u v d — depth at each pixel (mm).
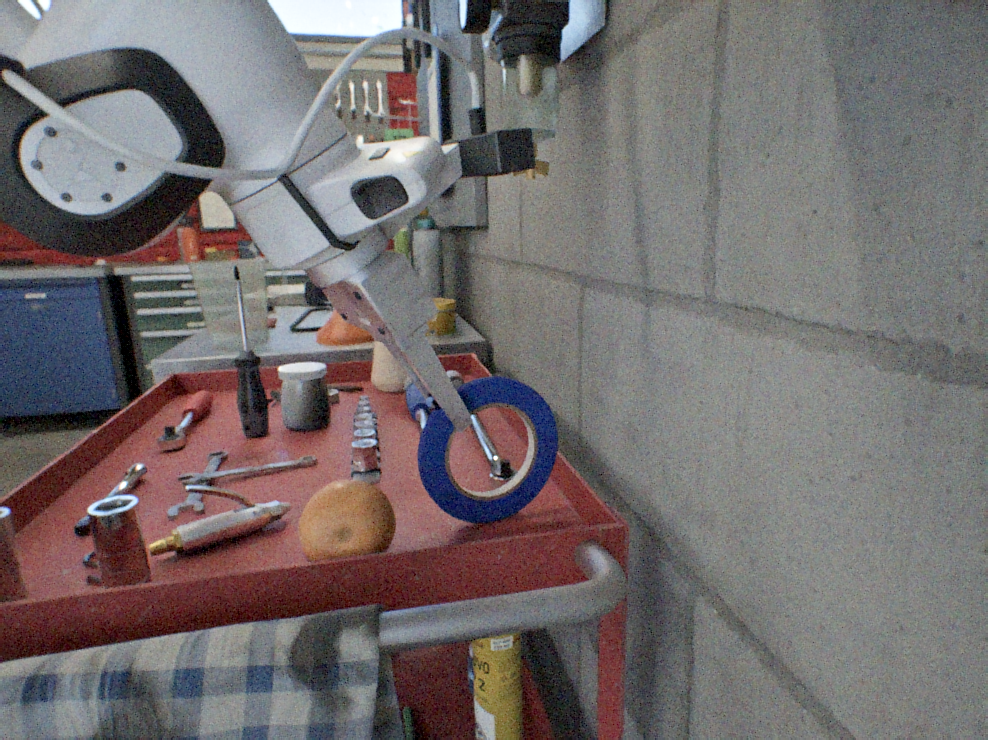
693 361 427
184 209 333
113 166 302
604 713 471
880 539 276
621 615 453
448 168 428
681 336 440
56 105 275
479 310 1242
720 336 393
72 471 618
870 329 274
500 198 977
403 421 801
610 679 464
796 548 333
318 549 416
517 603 353
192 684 309
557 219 703
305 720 327
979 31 218
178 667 309
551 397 776
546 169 588
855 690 300
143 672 306
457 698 786
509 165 399
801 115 305
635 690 573
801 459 323
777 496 346
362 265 393
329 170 356
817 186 296
